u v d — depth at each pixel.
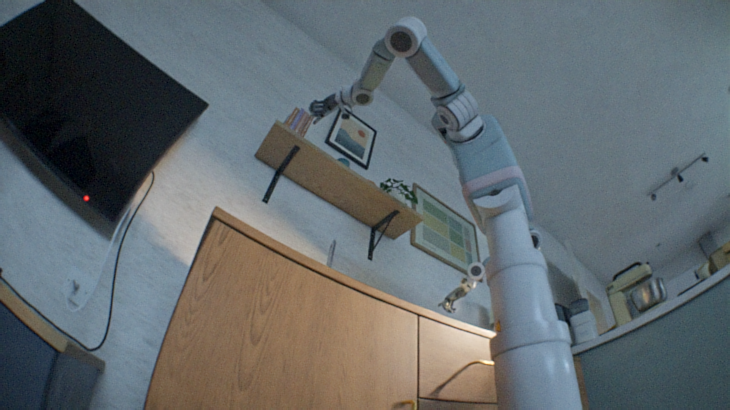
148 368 0.453
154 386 0.231
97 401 0.295
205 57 1.113
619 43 1.868
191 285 0.354
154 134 0.691
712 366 0.733
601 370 1.134
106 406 0.307
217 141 0.982
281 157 1.088
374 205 1.259
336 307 0.526
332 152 1.445
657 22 1.704
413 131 2.212
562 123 2.373
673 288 3.576
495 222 0.611
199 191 0.836
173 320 0.305
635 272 1.351
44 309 0.289
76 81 0.499
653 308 1.128
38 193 0.375
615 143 2.491
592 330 1.345
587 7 1.719
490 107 2.294
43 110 0.384
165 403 0.229
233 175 0.970
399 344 0.575
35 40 0.359
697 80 1.974
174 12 1.061
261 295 0.434
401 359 0.554
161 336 0.528
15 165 0.317
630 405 0.921
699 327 0.878
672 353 0.917
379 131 1.870
